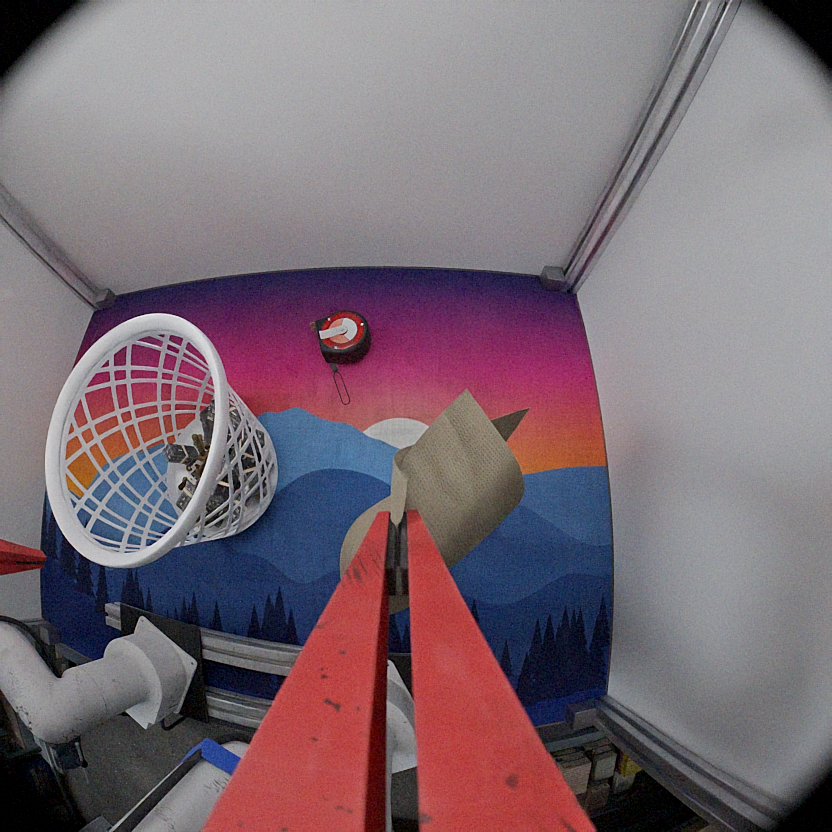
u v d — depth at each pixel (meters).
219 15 0.167
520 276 0.664
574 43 0.221
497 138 0.380
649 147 0.312
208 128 0.323
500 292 0.648
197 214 0.476
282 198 0.478
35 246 0.369
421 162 0.428
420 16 0.212
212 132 0.332
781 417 0.209
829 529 0.142
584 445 0.559
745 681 0.183
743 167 0.194
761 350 0.231
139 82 0.212
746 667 0.190
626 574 0.456
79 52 0.119
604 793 0.725
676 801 0.753
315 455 0.540
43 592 0.413
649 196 0.372
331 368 0.587
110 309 0.627
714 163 0.233
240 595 0.466
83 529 0.255
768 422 0.226
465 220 0.540
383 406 0.569
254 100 0.300
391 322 0.618
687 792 0.154
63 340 0.535
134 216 0.439
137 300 0.633
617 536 0.498
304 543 0.498
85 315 0.598
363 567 0.073
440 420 0.140
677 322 0.363
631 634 0.409
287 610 0.464
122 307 0.628
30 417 0.449
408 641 0.458
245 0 0.159
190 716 0.350
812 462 0.170
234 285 0.642
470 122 0.358
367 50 0.254
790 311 0.188
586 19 0.185
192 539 0.407
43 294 0.446
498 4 0.189
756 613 0.202
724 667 0.219
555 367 0.602
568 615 0.472
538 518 0.520
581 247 0.542
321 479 0.529
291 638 0.450
